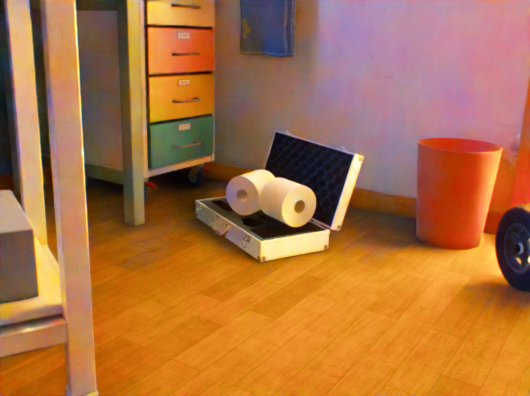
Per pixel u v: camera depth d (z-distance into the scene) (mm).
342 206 1613
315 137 2080
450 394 979
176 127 1999
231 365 1046
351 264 1526
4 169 2085
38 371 1011
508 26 1657
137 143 1721
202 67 2060
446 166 1586
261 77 2155
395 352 1105
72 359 779
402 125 1892
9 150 2089
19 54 941
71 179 719
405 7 1807
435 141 1770
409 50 1828
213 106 2150
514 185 1723
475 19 1702
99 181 2289
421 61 1814
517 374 1044
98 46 1922
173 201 2048
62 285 762
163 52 1884
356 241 1699
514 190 1726
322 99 2033
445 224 1637
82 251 749
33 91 966
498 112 1720
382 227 1831
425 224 1683
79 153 717
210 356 1073
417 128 1866
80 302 765
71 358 778
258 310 1257
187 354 1078
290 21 1953
